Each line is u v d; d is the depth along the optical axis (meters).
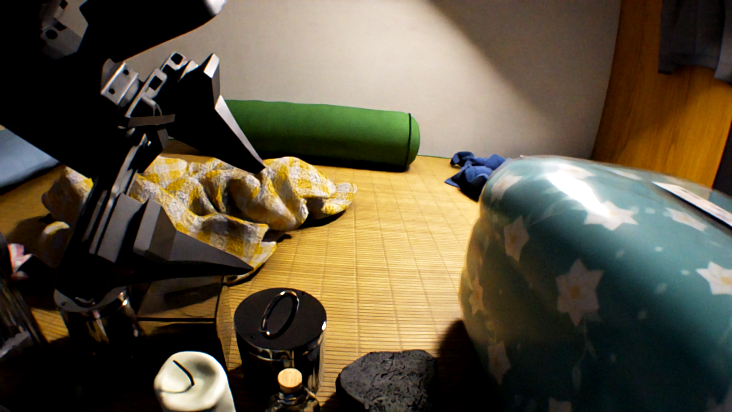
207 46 1.083
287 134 0.903
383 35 1.089
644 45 0.910
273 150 0.937
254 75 1.135
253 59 1.111
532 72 1.135
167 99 0.180
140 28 0.090
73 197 0.412
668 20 0.711
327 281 0.458
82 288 0.104
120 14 0.084
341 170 0.915
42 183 0.660
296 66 1.127
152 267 0.156
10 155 0.571
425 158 1.122
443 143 1.250
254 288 0.426
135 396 0.250
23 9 0.077
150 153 0.156
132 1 0.082
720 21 0.530
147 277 0.152
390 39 1.094
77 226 0.111
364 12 1.055
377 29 1.080
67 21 0.987
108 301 0.254
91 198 0.124
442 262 0.527
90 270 0.109
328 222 0.623
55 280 0.100
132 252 0.106
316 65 1.128
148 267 0.155
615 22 1.034
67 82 0.107
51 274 0.376
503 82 1.154
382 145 0.903
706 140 0.687
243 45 1.089
